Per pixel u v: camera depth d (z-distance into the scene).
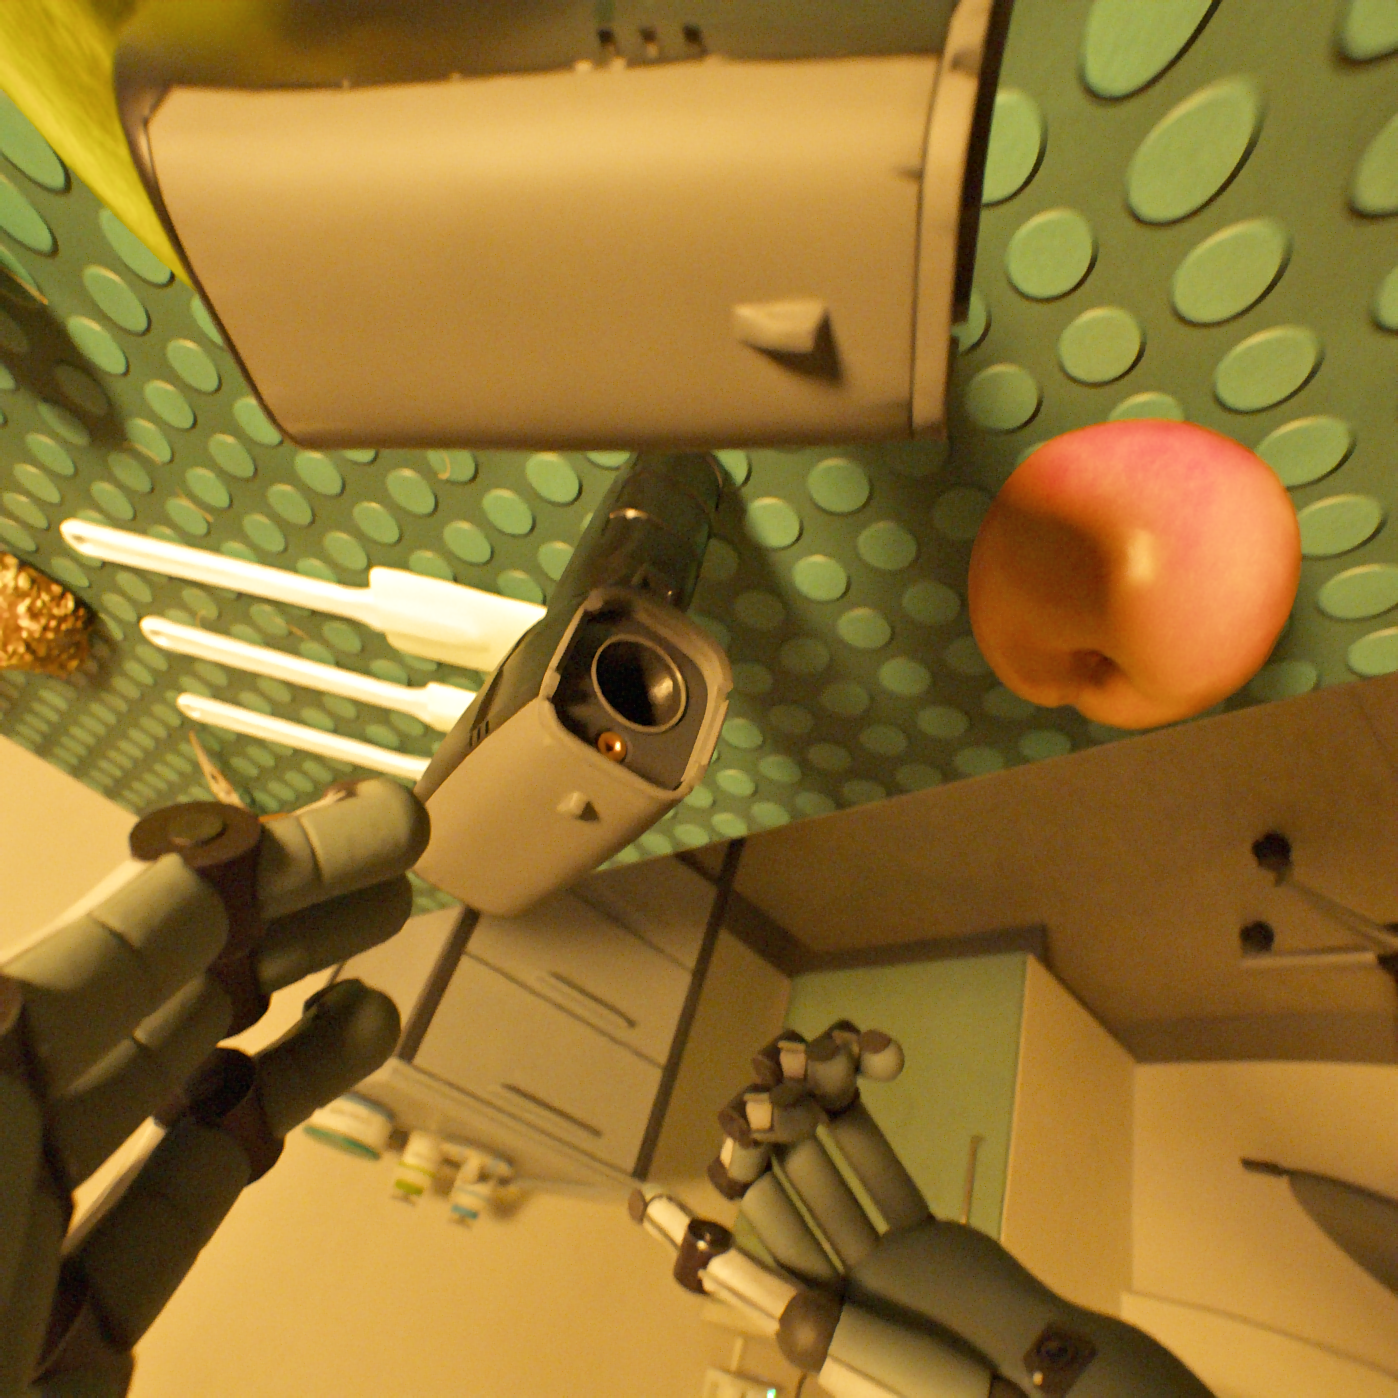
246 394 0.330
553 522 0.338
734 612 0.348
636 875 1.415
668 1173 1.874
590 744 0.175
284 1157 1.370
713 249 0.085
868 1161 0.300
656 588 0.226
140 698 0.551
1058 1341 0.254
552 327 0.096
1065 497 0.217
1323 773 1.373
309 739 0.511
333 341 0.104
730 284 0.087
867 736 0.383
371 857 0.112
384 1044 0.133
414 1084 1.094
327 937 0.123
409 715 0.476
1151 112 0.195
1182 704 0.220
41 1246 0.083
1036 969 1.866
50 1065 0.078
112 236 0.294
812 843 1.952
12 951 0.083
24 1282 0.080
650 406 0.101
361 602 0.396
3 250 0.313
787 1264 0.281
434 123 0.087
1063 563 0.214
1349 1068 1.824
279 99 0.092
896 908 2.068
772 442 0.103
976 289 0.230
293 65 0.093
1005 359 0.242
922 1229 0.294
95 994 0.082
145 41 0.099
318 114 0.091
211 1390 1.240
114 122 0.204
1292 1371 1.610
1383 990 1.779
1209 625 0.204
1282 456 0.241
